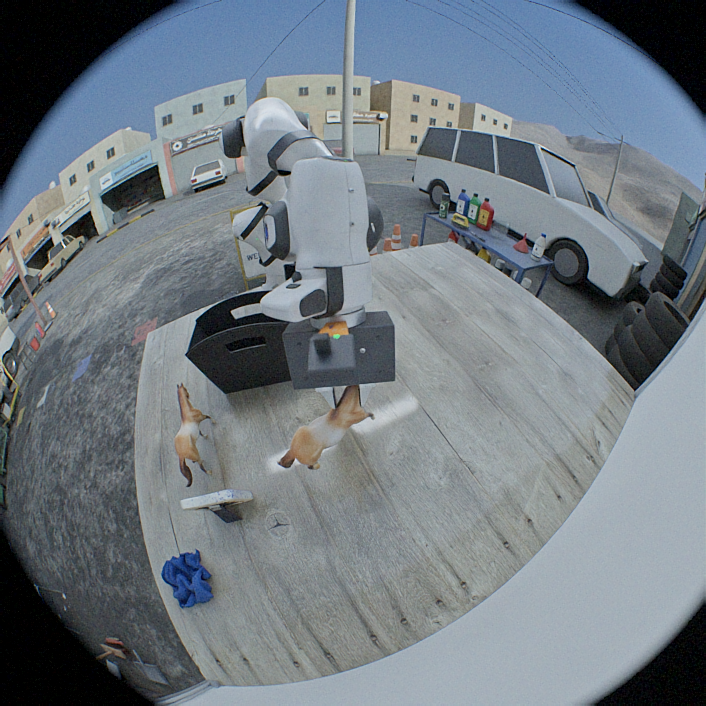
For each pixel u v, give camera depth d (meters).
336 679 0.189
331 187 0.210
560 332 0.888
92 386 1.488
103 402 1.401
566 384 0.710
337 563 0.401
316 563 0.397
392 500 0.498
